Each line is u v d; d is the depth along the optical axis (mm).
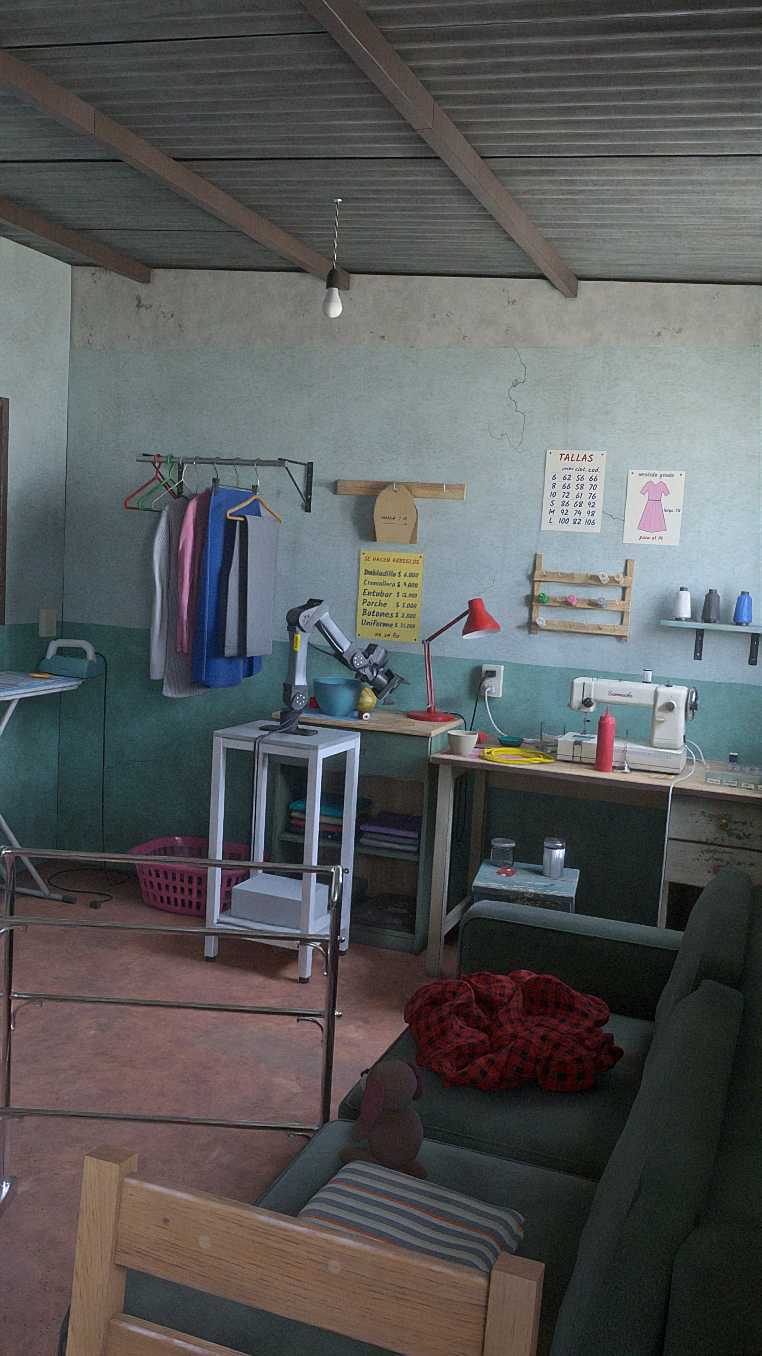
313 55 2312
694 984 1808
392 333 4161
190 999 3487
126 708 4701
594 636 4005
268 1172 2559
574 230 3367
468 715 4190
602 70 2210
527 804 4141
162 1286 1264
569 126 2528
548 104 2404
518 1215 1620
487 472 4085
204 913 4226
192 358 4456
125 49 2364
